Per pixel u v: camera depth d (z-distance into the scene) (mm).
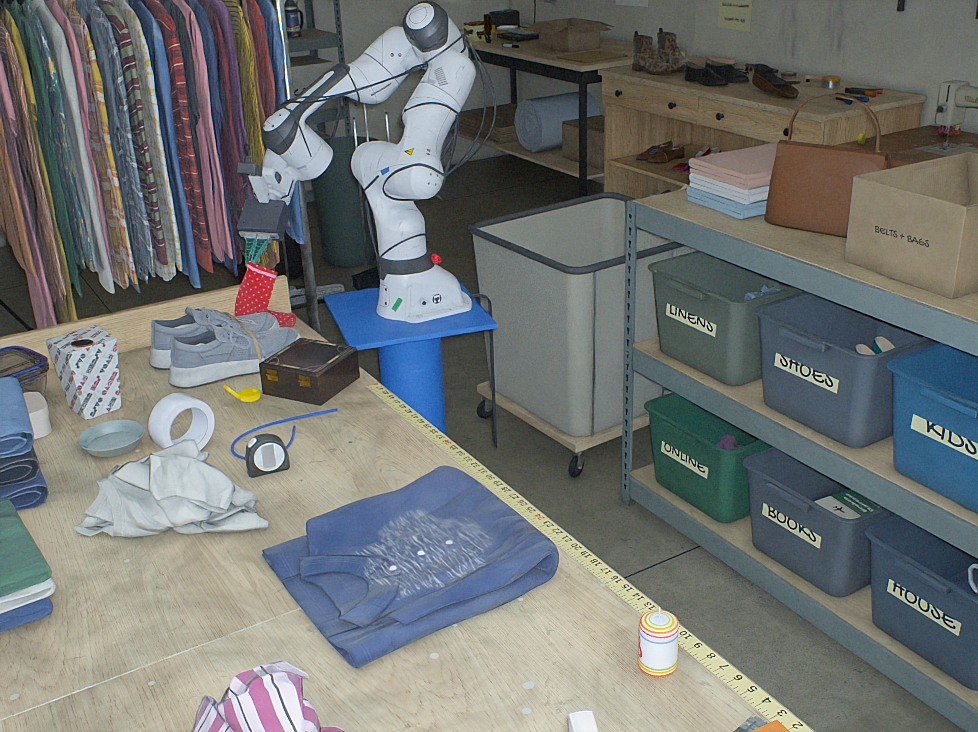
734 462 2972
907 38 4663
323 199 5415
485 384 3911
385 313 2479
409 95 7085
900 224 2313
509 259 3496
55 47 2434
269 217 2444
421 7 2375
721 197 2854
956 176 2554
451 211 6396
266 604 1546
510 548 1590
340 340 4671
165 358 2299
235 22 2653
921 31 4595
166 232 2749
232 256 2793
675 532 3234
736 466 2983
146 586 1596
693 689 1355
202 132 2729
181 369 2205
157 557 1664
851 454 2549
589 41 6022
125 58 2522
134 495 1717
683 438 3054
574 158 6164
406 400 2548
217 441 2003
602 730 1296
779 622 2834
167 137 2614
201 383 2223
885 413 2559
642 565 3087
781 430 2687
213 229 2866
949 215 2198
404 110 2366
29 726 1338
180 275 5524
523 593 1535
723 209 2854
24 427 1750
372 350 4560
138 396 2192
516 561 1528
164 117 2600
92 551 1686
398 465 1897
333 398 2151
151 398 2181
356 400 2139
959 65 4481
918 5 4576
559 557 1625
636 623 1477
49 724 1340
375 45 2464
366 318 2484
